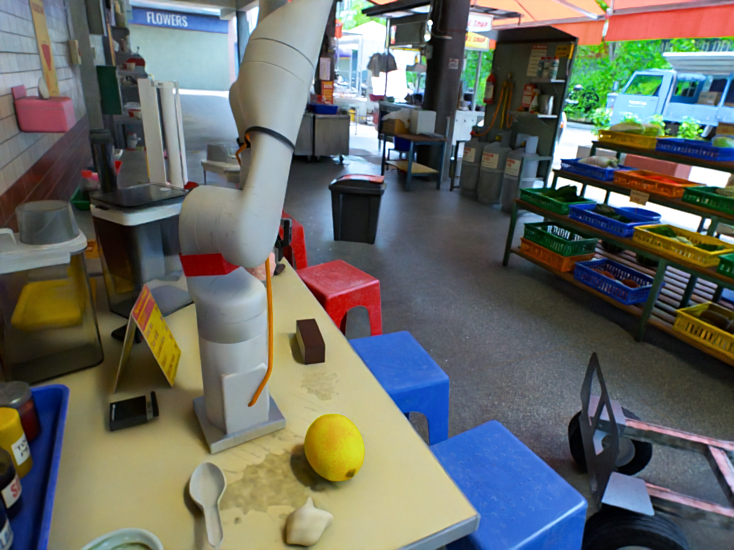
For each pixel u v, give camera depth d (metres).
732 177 4.004
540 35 4.332
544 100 4.359
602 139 3.198
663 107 12.035
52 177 1.573
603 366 2.187
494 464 0.977
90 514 0.523
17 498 0.503
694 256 2.228
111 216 0.833
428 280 2.989
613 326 2.572
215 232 0.519
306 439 0.587
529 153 4.494
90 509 0.529
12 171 1.137
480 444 1.028
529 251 3.214
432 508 0.562
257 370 0.615
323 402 0.729
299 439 0.652
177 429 0.654
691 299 2.659
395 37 7.150
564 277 2.834
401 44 6.995
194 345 0.852
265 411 0.648
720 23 4.528
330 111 6.395
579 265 2.749
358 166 6.590
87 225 1.415
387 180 5.826
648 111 12.346
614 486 1.164
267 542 0.507
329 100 9.433
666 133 12.085
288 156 0.570
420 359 1.325
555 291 2.966
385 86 7.629
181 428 0.656
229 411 0.614
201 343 0.595
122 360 0.709
